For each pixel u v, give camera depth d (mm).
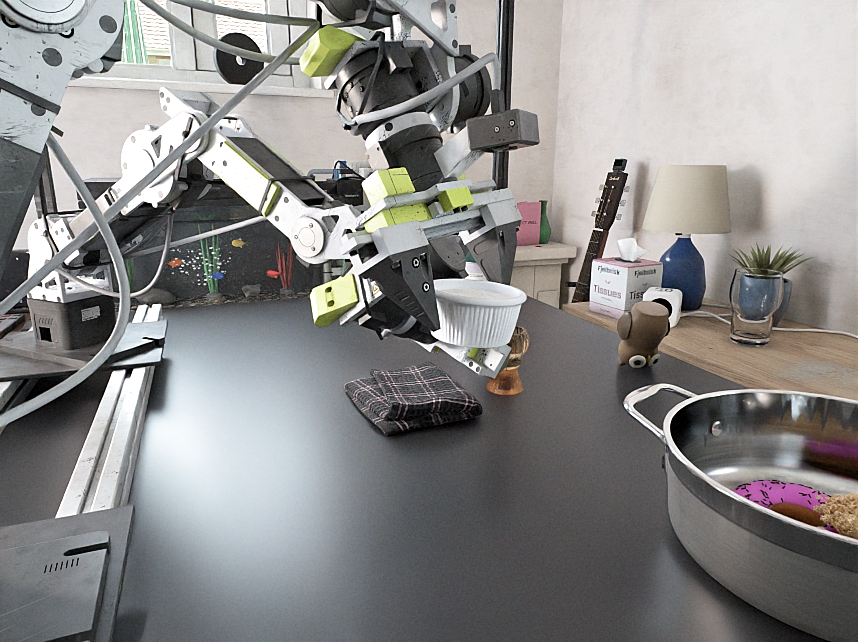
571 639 404
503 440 690
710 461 599
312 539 508
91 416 746
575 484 597
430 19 466
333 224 612
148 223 787
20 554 399
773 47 1361
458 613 427
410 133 463
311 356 977
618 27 1819
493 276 527
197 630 410
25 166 305
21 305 1536
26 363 796
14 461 635
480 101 538
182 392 824
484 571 470
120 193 723
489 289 521
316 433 704
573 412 767
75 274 815
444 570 471
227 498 569
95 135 1625
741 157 1465
